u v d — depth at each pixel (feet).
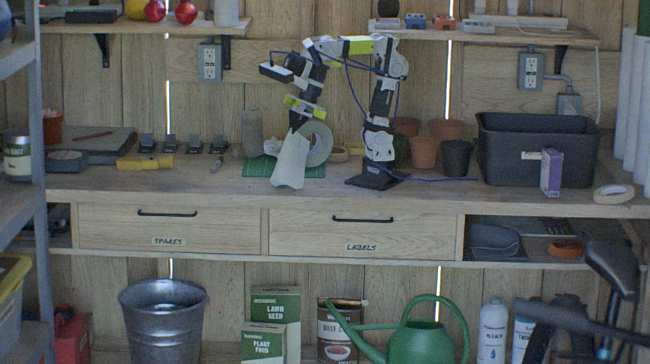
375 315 12.592
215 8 10.834
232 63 11.722
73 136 11.447
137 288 11.740
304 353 12.206
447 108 11.899
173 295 11.882
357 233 10.416
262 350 11.174
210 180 10.570
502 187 10.545
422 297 11.212
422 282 12.466
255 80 11.764
